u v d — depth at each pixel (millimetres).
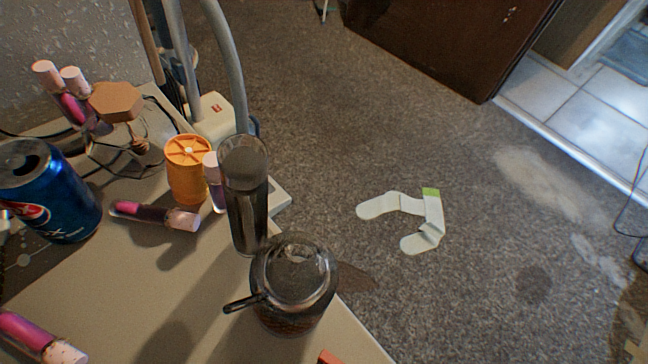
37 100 452
